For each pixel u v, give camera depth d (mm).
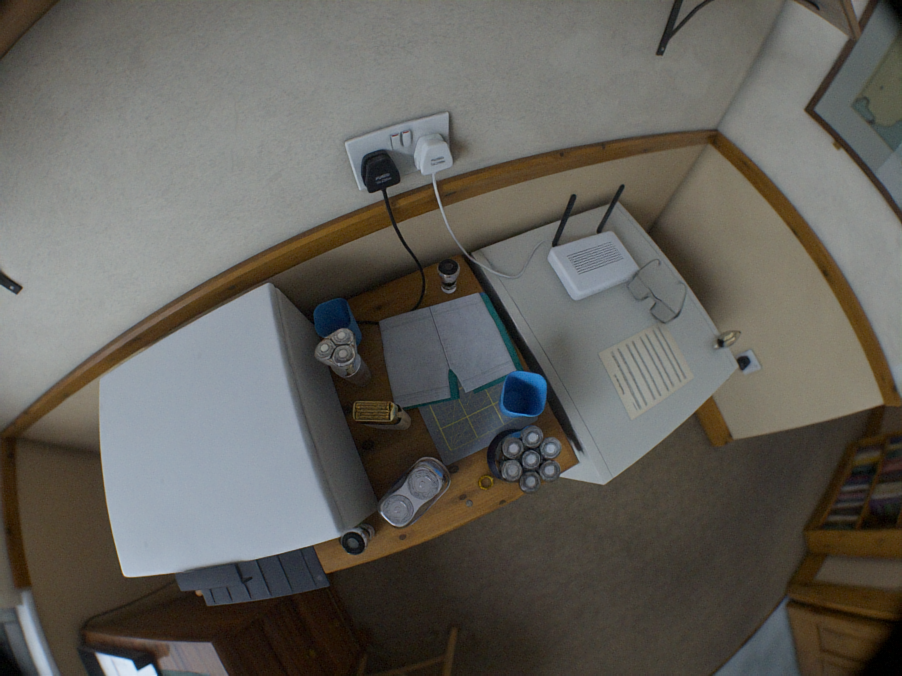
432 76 305
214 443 307
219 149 263
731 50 341
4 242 131
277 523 270
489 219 615
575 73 358
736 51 343
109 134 166
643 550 900
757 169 537
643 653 671
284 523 271
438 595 892
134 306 354
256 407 327
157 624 347
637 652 680
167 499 271
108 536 502
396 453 483
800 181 429
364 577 924
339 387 533
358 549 354
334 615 730
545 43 301
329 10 192
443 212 497
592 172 604
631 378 526
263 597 289
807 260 488
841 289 393
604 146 518
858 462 687
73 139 139
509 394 513
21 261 164
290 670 405
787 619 511
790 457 942
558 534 974
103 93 132
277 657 412
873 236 266
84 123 137
